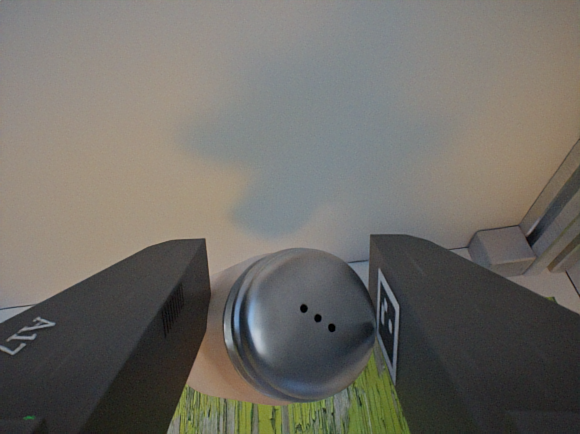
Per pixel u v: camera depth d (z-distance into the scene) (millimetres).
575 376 53
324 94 220
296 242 357
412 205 321
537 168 293
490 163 284
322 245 365
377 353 344
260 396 107
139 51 190
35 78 198
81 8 171
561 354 57
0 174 253
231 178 274
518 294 74
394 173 284
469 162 281
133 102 214
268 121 233
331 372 90
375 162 272
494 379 52
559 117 251
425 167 281
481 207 332
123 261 96
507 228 358
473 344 60
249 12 178
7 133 226
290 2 176
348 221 334
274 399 108
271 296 90
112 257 352
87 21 176
